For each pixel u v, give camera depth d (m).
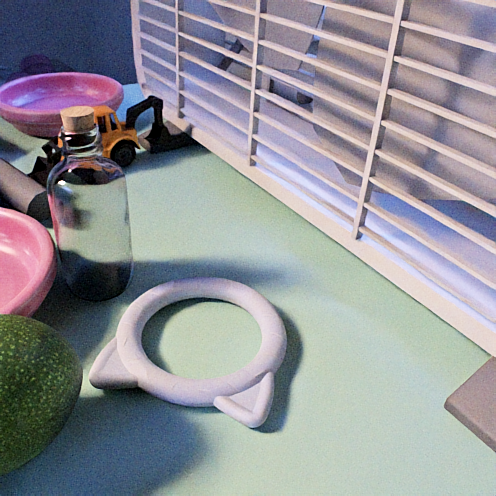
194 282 0.271
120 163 0.396
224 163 0.422
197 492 0.186
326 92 0.282
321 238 0.334
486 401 0.216
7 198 0.326
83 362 0.235
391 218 0.264
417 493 0.189
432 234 0.301
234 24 0.401
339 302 0.281
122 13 0.913
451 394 0.222
